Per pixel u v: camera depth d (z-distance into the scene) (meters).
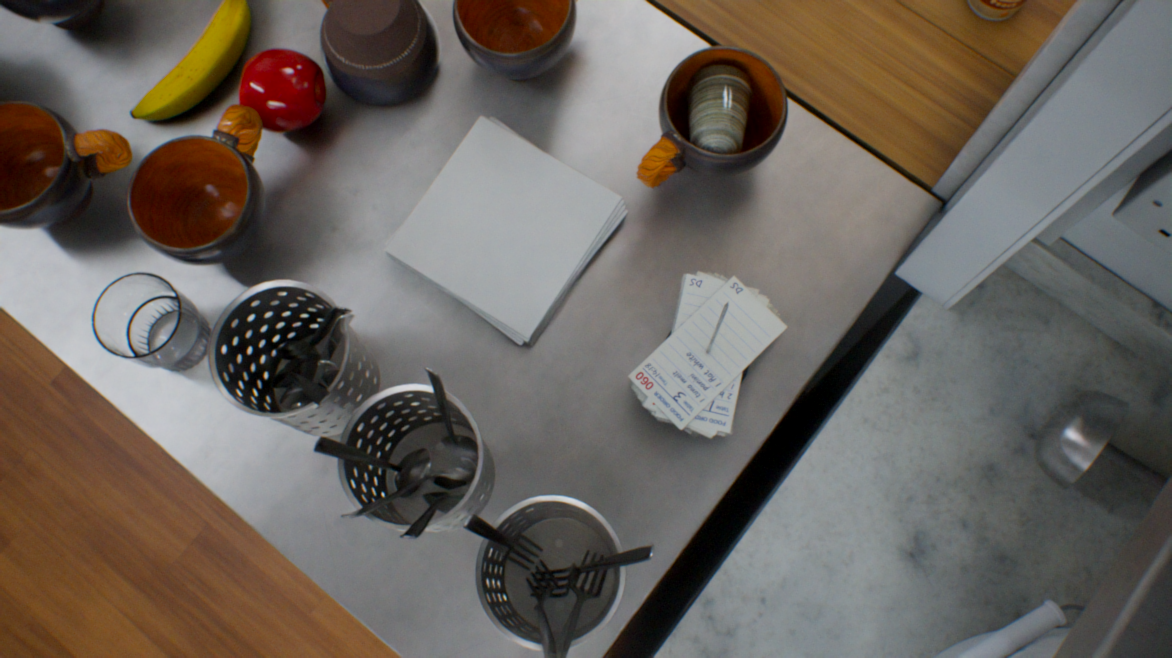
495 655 0.809
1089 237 0.802
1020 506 0.829
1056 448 0.779
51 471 1.764
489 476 0.797
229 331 0.766
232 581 1.708
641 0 0.959
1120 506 0.827
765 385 0.860
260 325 0.806
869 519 0.829
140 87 0.948
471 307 0.874
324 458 0.853
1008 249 0.726
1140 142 0.549
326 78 0.945
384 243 0.902
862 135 0.917
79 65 0.955
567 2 0.895
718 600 0.815
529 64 0.861
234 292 0.893
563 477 0.844
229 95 0.943
